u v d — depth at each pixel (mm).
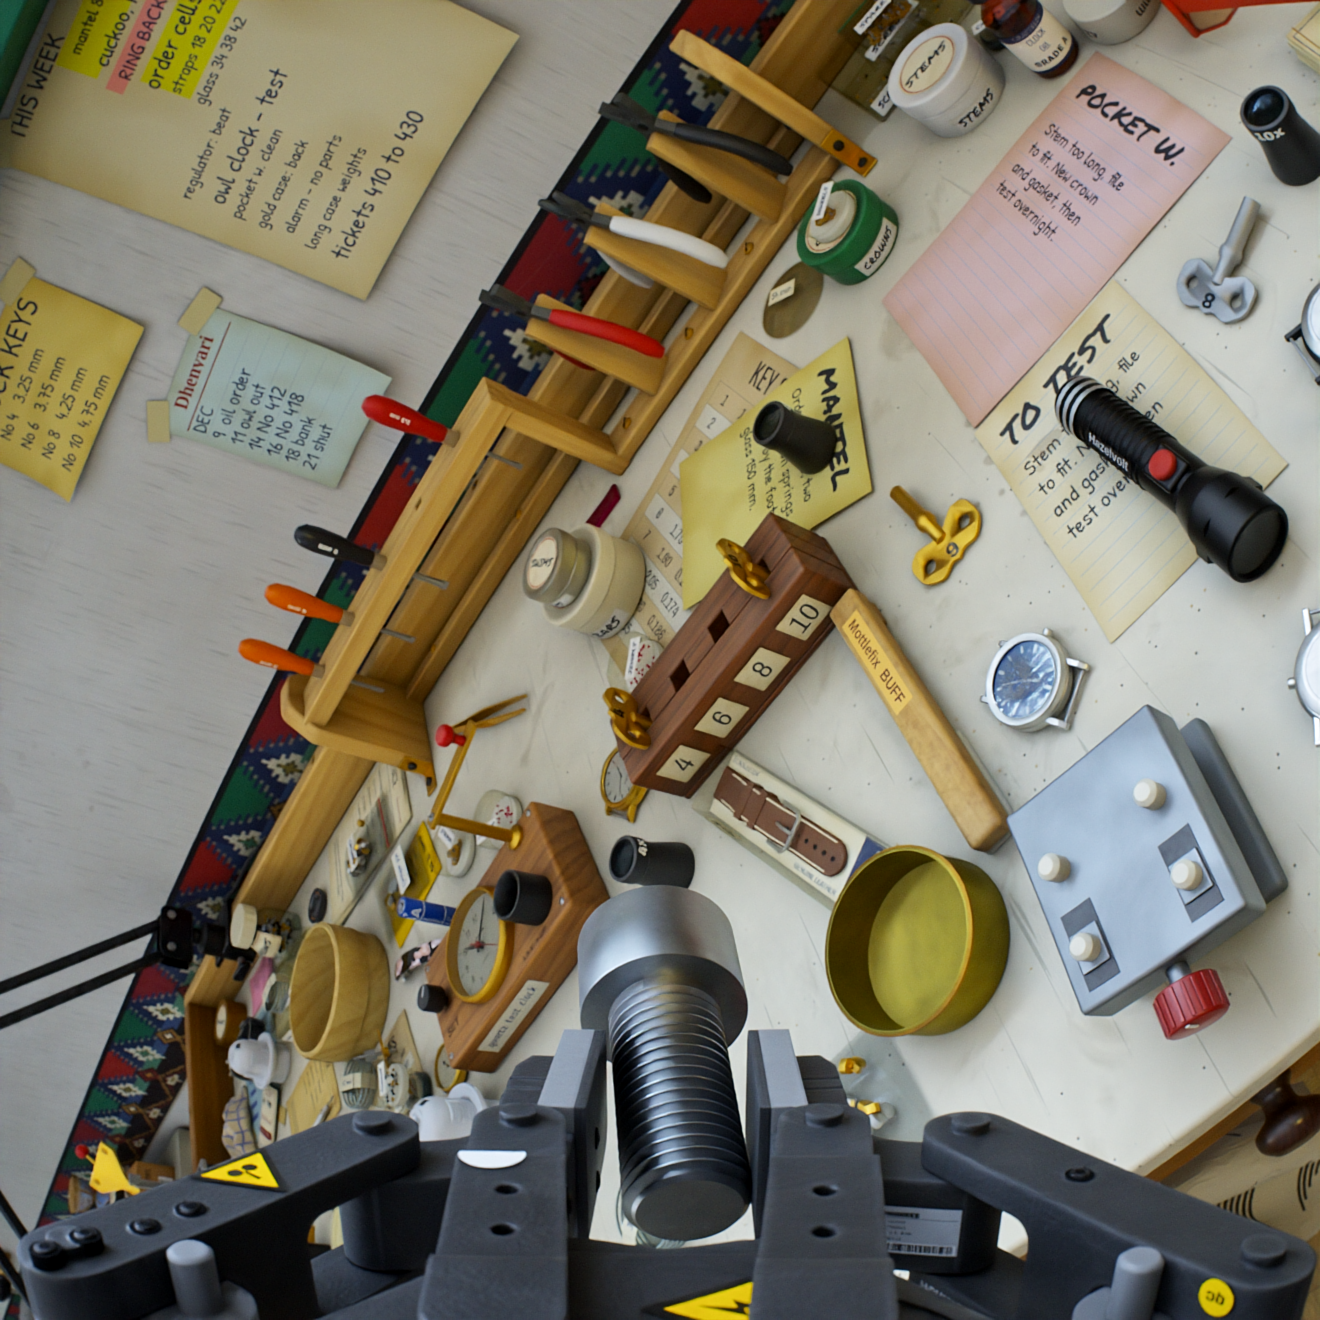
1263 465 356
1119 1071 335
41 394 698
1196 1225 88
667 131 608
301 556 850
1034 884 339
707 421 684
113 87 582
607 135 700
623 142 706
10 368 678
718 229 718
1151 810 310
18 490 739
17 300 649
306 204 674
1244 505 328
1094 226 457
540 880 612
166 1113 1341
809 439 561
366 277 716
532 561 691
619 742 587
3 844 954
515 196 713
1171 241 417
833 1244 88
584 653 724
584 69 666
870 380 565
